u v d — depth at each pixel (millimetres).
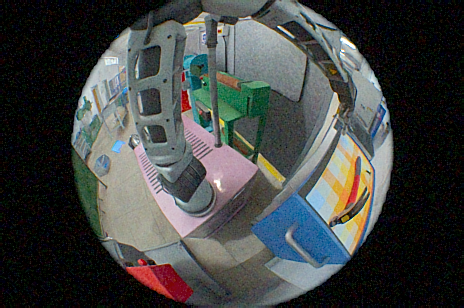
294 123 795
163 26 52
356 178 191
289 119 818
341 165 290
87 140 1301
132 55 64
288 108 778
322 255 165
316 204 223
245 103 638
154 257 564
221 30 689
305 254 180
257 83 592
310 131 699
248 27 552
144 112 159
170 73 115
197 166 361
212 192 512
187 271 547
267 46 589
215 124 615
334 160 306
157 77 110
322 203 221
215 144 728
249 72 896
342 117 209
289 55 514
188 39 1364
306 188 256
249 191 800
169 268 183
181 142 239
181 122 263
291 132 857
